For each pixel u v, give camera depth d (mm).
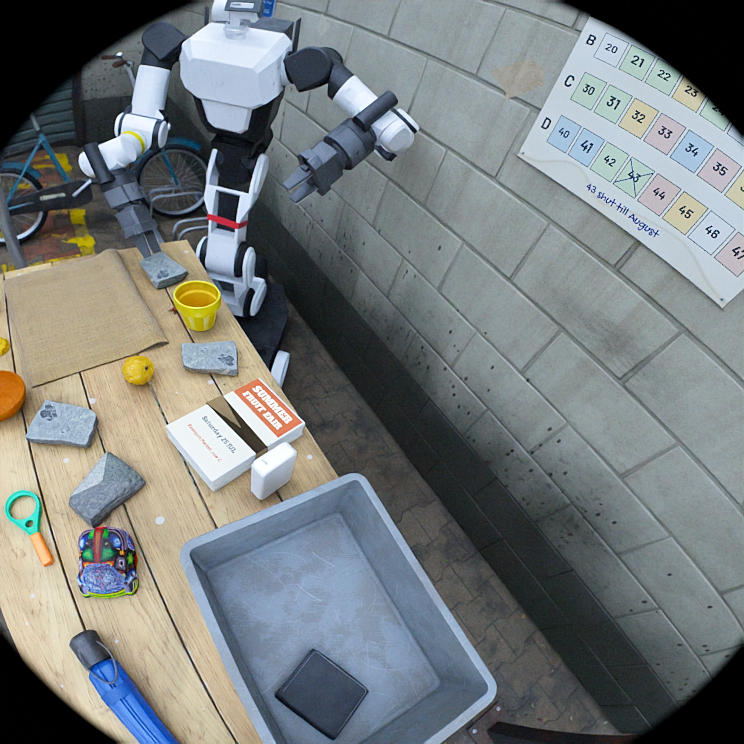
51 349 780
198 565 555
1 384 682
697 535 860
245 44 842
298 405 1820
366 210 1437
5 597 498
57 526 591
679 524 892
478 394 1307
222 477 685
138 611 555
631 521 1001
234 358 870
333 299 1840
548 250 942
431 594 552
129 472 657
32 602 511
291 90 1532
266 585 628
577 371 995
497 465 1351
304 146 1604
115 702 437
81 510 595
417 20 954
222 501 700
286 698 520
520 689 1300
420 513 1646
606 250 832
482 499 1478
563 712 1274
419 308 1394
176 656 533
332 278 1790
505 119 895
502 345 1160
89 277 932
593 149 762
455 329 1290
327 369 2003
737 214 601
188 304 920
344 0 1112
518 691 1294
